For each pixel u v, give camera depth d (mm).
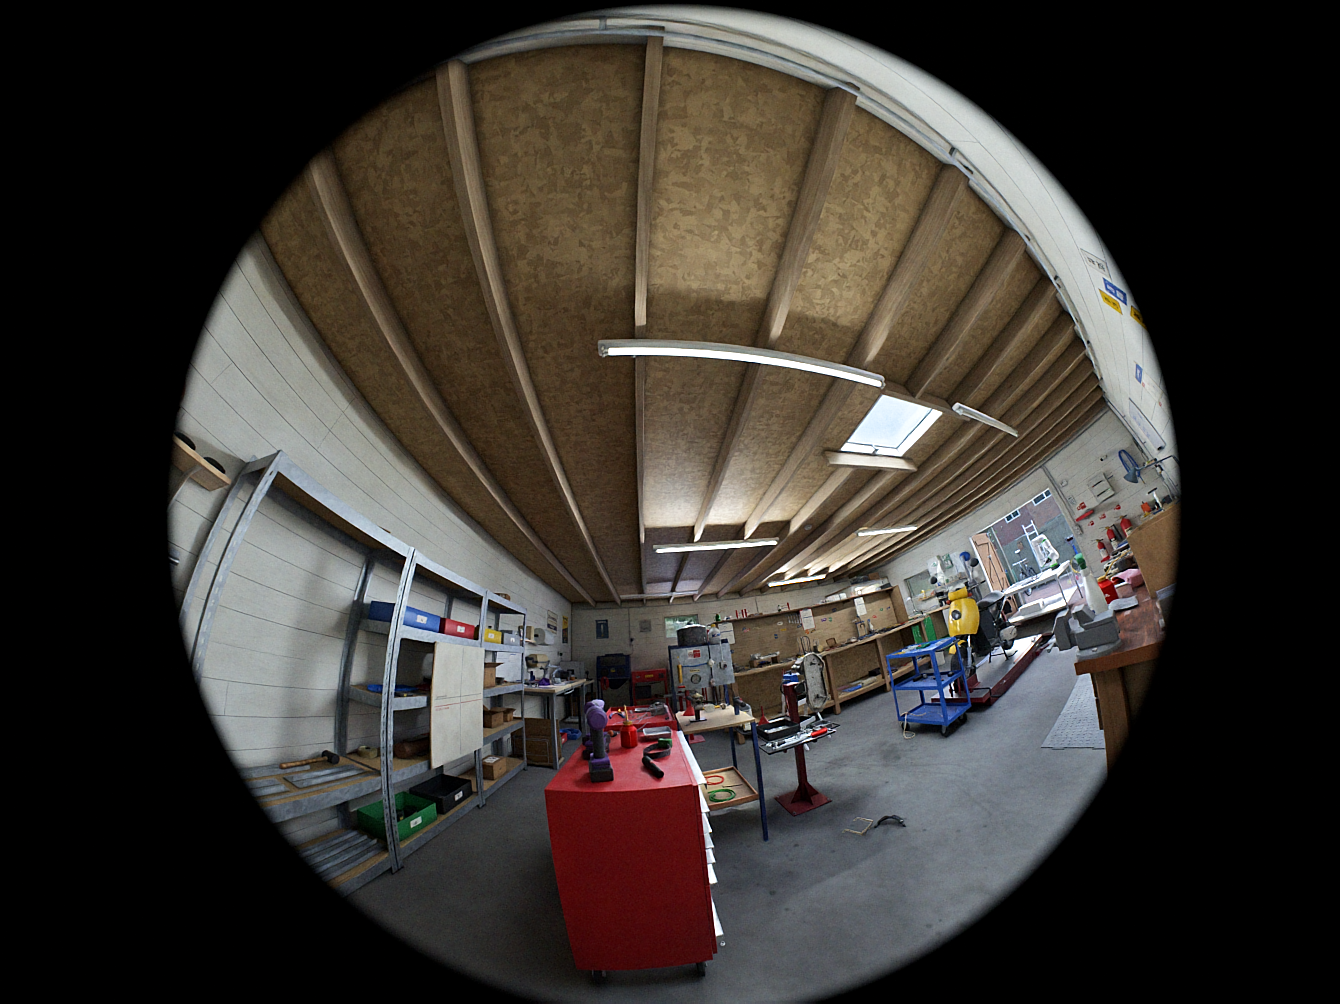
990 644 1564
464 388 1170
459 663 1389
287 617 494
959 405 1297
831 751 1765
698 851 450
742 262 839
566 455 1784
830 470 2250
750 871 656
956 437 1784
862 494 2569
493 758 1579
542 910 396
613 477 2068
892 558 5699
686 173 532
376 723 825
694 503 2543
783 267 812
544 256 733
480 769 1249
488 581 2566
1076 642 245
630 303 976
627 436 1704
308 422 635
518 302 872
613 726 1147
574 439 1664
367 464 1073
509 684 2129
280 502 513
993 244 475
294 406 539
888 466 2024
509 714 2038
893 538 4314
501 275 740
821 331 1116
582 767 691
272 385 399
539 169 448
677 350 1016
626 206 624
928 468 2158
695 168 517
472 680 1484
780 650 3635
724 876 650
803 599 6594
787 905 412
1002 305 725
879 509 2917
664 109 330
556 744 2122
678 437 1762
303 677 493
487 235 569
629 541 3166
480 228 519
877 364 1267
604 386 1349
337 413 809
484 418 1378
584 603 6066
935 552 4430
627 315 1023
